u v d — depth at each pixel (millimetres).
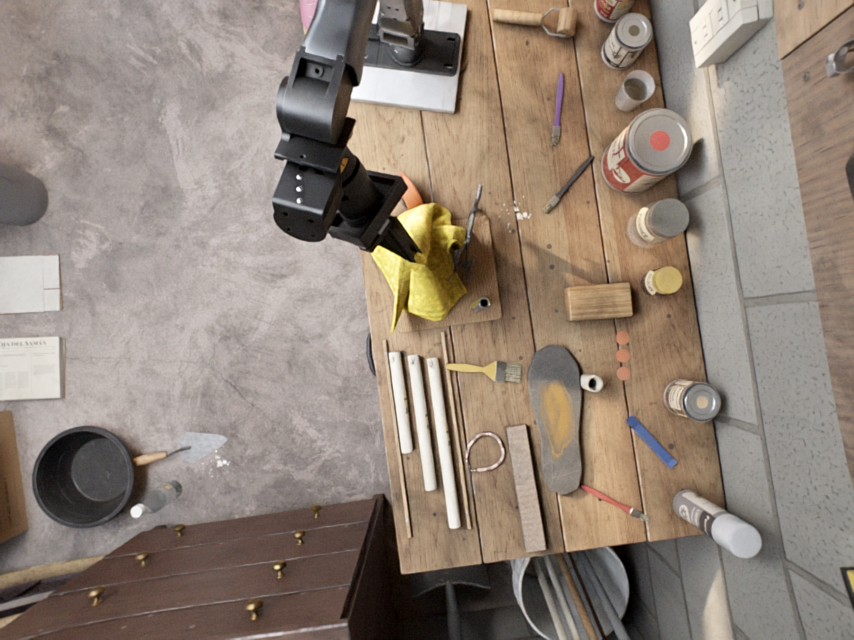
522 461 974
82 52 1897
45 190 1871
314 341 1859
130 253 1872
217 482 1844
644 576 1486
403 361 997
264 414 1851
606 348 996
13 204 1734
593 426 992
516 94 1013
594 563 1703
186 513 1841
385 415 994
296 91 531
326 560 1276
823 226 647
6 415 1831
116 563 1459
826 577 767
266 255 1870
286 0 1900
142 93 1891
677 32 944
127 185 1881
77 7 1902
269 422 1850
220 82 1891
